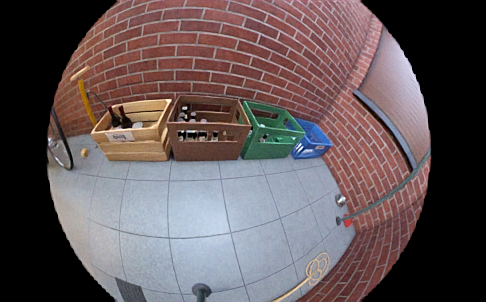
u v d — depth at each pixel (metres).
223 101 0.684
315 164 0.962
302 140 0.807
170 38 0.304
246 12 0.271
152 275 0.178
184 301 0.134
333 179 0.900
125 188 0.387
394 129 0.255
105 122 0.349
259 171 0.728
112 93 0.357
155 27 0.213
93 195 0.238
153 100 0.527
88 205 0.179
